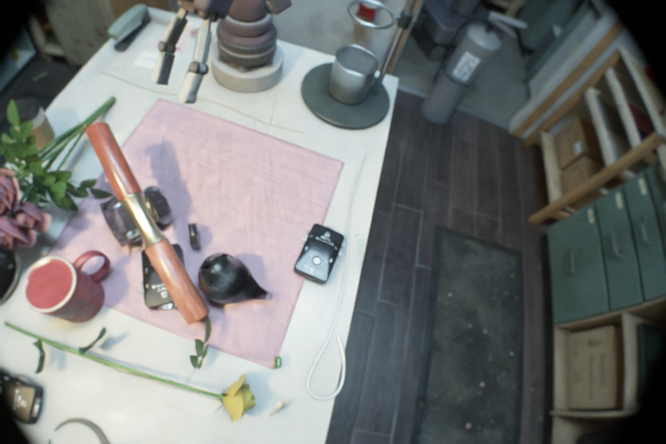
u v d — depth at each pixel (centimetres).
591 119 187.7
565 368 139.1
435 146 198.0
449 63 175.3
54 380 42.3
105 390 43.4
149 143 62.1
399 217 170.8
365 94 74.3
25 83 163.6
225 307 52.0
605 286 124.4
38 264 40.0
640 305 106.3
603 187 157.4
